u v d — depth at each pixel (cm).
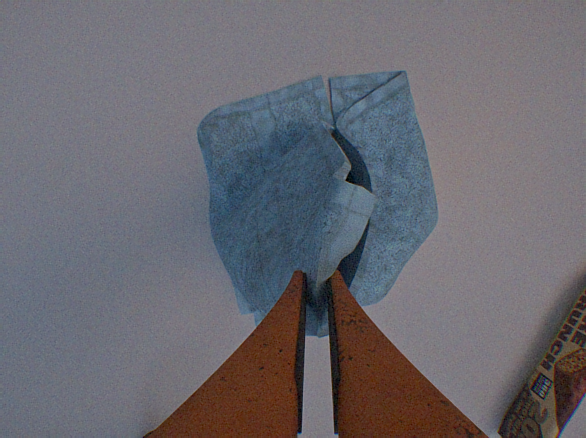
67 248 39.0
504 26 37.8
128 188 38.5
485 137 39.0
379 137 37.8
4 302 39.5
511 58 38.2
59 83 37.1
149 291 39.9
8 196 38.2
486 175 39.5
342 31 37.4
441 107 38.5
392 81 36.5
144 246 39.3
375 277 36.5
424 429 8.6
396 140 37.5
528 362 42.2
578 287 41.3
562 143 39.4
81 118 37.6
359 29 37.4
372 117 37.6
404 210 37.1
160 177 38.5
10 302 39.5
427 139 38.9
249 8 36.8
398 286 40.6
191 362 40.9
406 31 37.5
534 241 40.5
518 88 38.6
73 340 40.2
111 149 38.0
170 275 39.7
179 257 39.5
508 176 39.6
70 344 40.3
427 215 37.1
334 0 37.0
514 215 40.1
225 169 36.0
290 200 26.0
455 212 39.9
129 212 38.8
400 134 37.4
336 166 23.2
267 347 11.5
